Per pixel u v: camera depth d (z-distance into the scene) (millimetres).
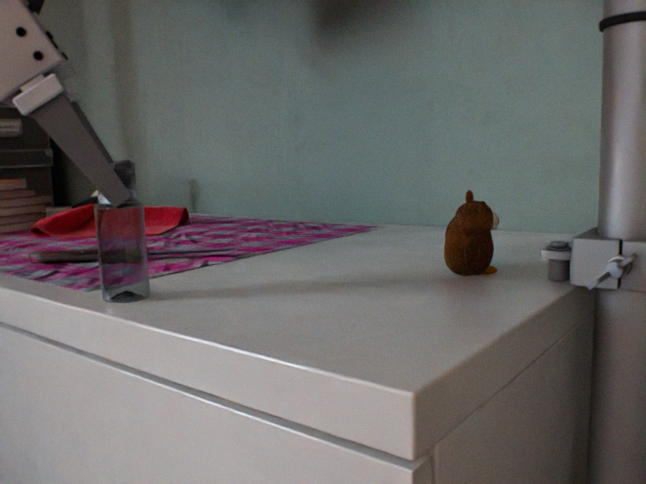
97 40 1301
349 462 280
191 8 1101
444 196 835
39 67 375
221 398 344
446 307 387
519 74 746
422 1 814
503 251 587
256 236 747
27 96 366
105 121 1323
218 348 327
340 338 330
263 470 319
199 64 1108
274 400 305
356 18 883
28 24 370
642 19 374
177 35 1135
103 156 397
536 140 745
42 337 474
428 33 815
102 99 1319
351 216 940
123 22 1234
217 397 346
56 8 1388
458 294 420
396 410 258
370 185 909
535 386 376
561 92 718
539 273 480
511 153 767
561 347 415
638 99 384
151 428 382
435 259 556
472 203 467
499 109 769
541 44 724
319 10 922
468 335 327
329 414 283
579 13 692
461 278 471
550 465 417
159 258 607
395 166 877
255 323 365
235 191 1094
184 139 1163
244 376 317
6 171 1333
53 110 377
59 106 377
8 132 1326
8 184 869
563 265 445
